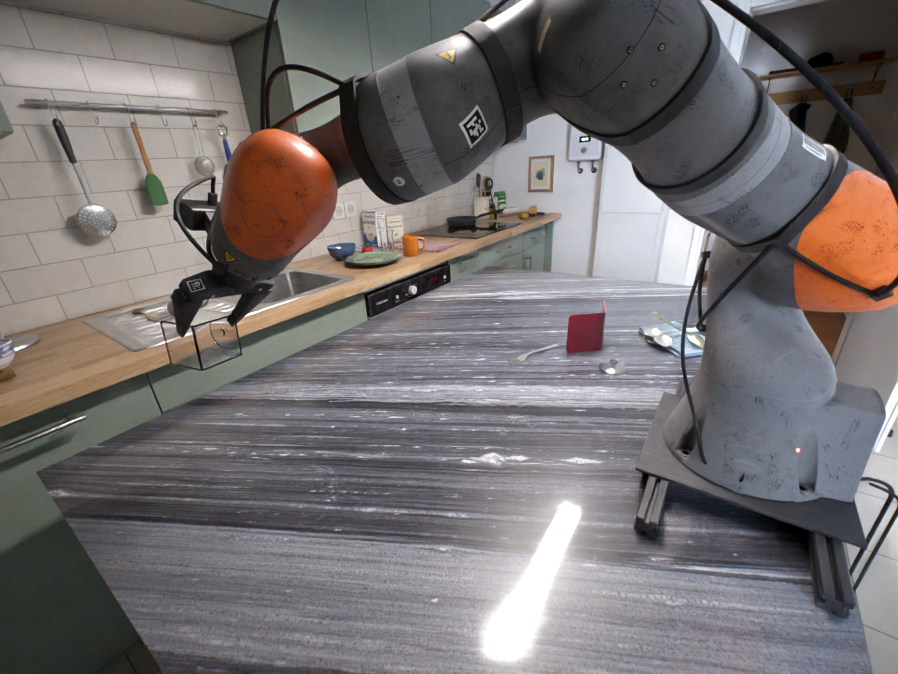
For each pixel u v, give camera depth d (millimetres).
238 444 863
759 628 474
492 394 985
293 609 529
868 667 433
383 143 398
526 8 396
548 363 1115
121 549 633
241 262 510
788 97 3595
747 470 605
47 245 1265
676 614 494
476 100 388
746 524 605
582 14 319
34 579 952
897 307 1807
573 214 3056
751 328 594
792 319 599
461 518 647
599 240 2858
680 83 323
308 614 522
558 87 361
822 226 436
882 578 1280
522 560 573
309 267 1860
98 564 610
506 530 621
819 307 516
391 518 656
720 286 614
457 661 462
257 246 488
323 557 597
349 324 1604
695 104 340
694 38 308
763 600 503
